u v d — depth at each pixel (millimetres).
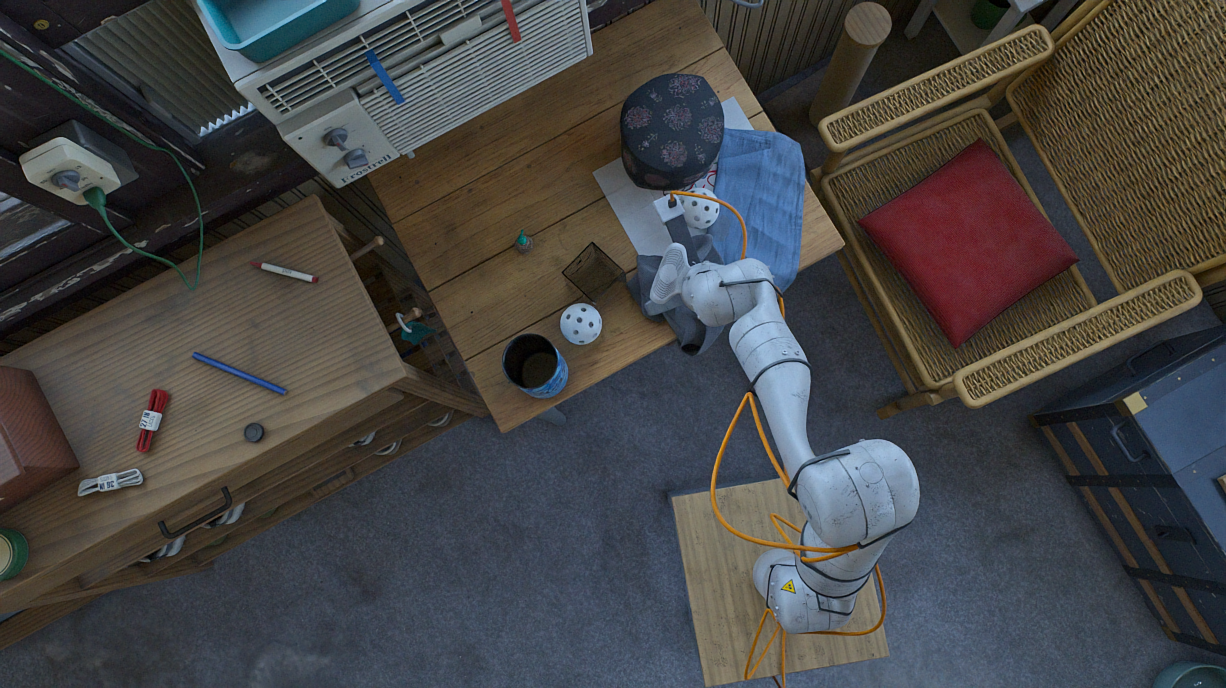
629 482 2168
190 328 1403
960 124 2042
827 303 2219
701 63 1546
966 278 1697
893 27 2327
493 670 2111
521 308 1490
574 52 1328
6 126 1064
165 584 2174
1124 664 2058
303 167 1375
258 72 1044
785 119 2276
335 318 1396
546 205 1517
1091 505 2047
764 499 1511
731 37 1894
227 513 1825
